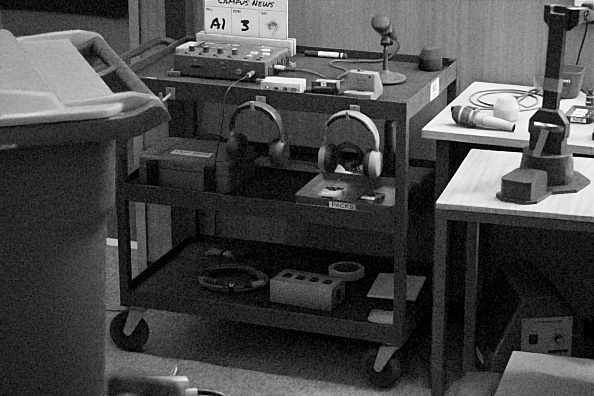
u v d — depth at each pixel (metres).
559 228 4.059
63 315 4.088
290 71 4.966
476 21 5.147
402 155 4.691
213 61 4.971
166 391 1.247
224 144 5.172
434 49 5.060
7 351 4.073
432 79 4.979
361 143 5.406
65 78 4.162
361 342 5.296
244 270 5.347
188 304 5.088
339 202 4.855
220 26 5.318
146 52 5.580
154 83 4.899
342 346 5.267
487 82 5.194
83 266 4.075
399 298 4.830
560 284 5.311
